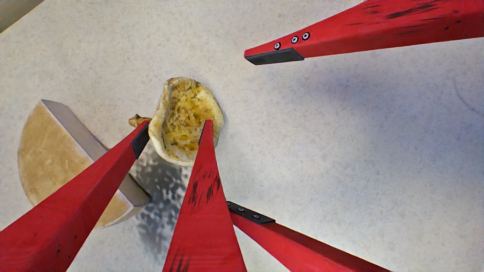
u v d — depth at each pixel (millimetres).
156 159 222
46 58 253
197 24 235
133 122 174
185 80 162
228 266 68
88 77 243
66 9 258
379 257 188
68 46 251
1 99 254
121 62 241
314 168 203
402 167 194
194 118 169
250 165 210
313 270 79
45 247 77
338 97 208
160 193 217
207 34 232
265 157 209
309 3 223
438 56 202
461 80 197
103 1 253
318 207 198
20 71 255
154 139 135
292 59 113
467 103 194
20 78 254
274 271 196
